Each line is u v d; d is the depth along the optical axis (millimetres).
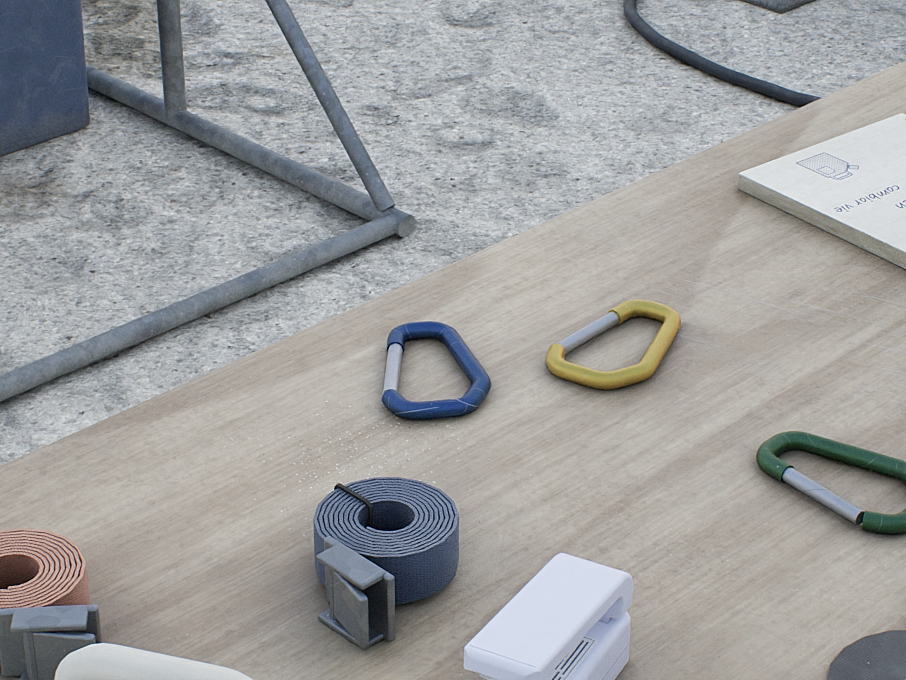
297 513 960
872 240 1187
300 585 912
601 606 821
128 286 2760
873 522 943
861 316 1126
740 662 866
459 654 870
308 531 948
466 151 3139
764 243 1201
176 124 3178
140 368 2570
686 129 3213
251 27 3585
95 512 960
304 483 982
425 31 3571
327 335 1106
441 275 1166
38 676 845
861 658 865
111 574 918
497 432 1022
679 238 1207
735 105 3296
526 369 1075
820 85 3368
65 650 836
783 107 3289
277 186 3030
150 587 910
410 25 3596
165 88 3166
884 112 1368
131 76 3392
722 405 1045
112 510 962
